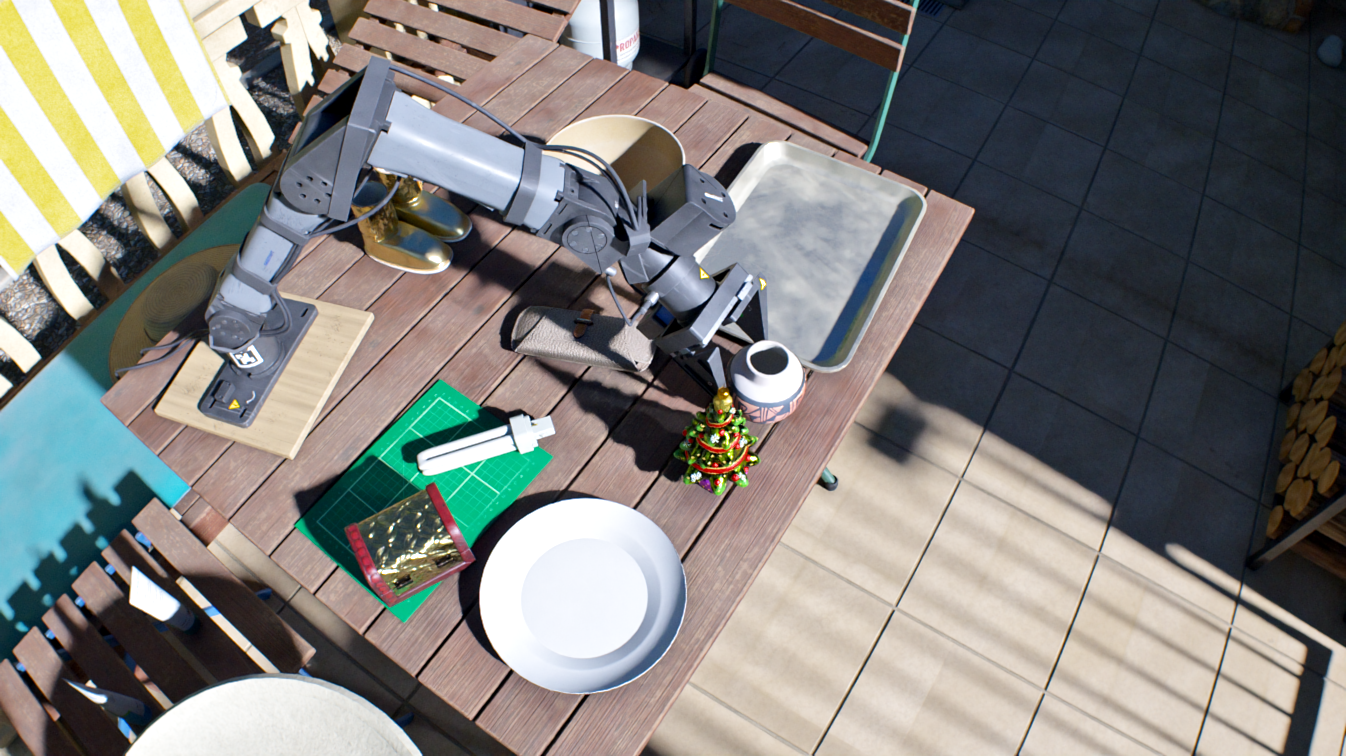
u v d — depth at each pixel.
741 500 0.870
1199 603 1.503
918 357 1.865
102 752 0.957
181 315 1.401
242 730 0.842
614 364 0.948
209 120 1.755
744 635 1.519
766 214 1.102
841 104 2.393
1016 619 1.512
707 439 0.801
